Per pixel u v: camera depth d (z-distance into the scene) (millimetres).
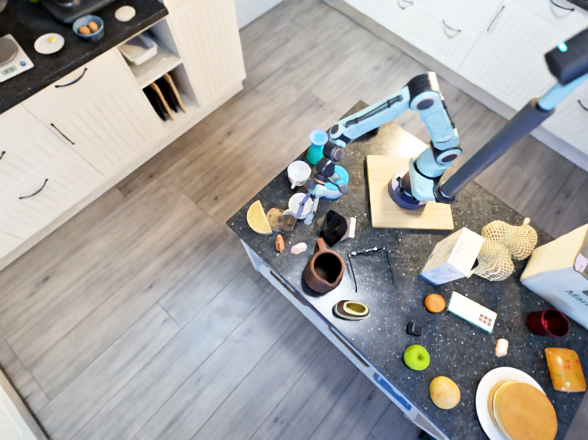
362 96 2529
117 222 2048
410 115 2476
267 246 1085
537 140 2432
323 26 2818
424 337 993
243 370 1751
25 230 1772
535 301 1049
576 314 991
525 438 835
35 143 1494
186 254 1986
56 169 1666
